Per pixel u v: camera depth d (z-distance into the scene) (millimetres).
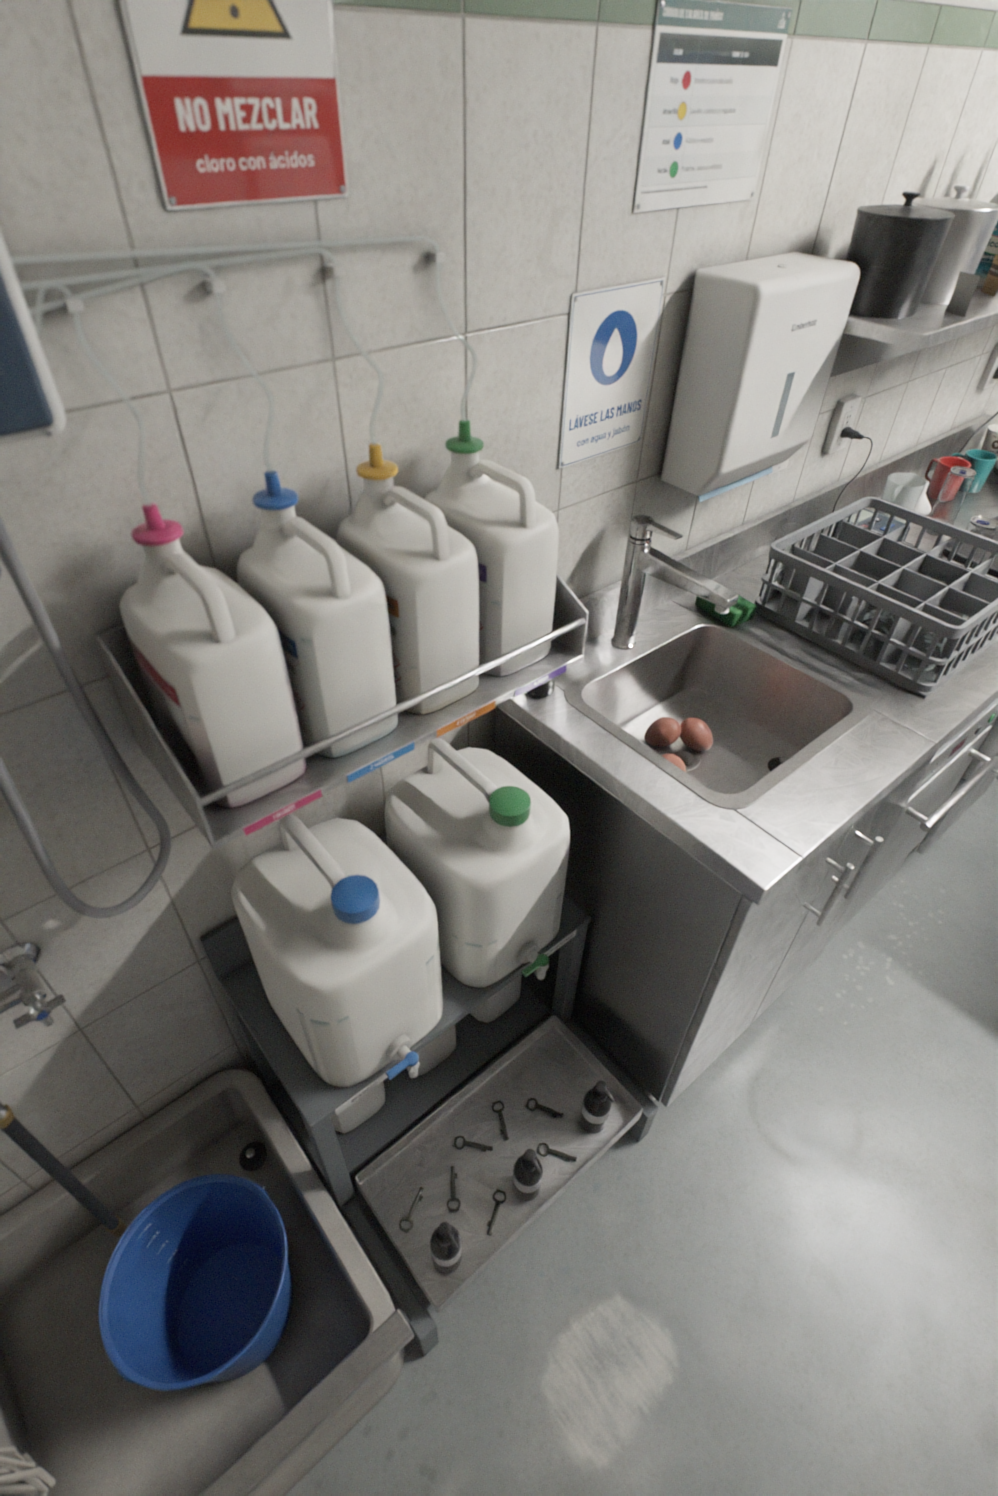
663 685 1618
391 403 973
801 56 1104
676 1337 1413
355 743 964
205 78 675
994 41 1373
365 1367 1177
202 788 900
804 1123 1705
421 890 1134
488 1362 1381
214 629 761
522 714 1373
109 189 676
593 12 872
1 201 634
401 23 754
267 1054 1249
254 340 824
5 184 630
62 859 1019
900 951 2045
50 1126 1288
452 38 791
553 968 1738
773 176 1196
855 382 1701
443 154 848
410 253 884
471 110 842
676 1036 1438
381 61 760
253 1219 1381
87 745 953
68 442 761
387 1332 1209
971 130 1474
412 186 845
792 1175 1625
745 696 1597
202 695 781
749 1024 1732
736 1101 1739
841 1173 1629
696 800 1200
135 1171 1450
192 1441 1245
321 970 1028
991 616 1421
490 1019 1683
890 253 1235
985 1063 1817
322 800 1293
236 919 1301
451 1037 1593
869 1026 1882
